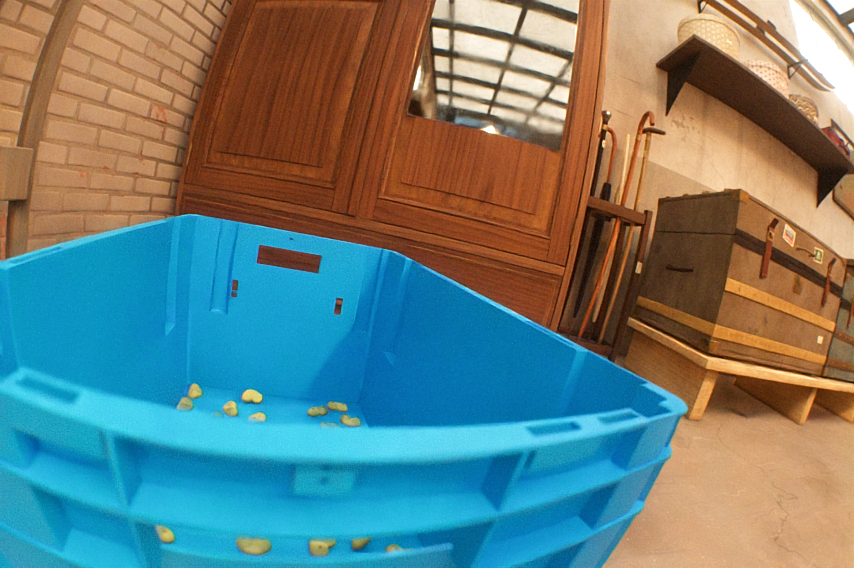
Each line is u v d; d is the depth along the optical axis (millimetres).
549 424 114
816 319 768
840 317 773
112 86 624
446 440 93
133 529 57
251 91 902
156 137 863
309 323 601
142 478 68
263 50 885
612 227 1364
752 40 1229
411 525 88
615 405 197
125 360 262
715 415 891
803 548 236
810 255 745
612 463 135
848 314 766
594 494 140
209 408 493
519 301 917
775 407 975
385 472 94
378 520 87
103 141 658
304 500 87
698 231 968
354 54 875
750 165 1342
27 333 111
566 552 142
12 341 97
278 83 894
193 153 933
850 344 775
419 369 438
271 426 79
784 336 794
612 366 206
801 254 757
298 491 77
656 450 137
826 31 1172
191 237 493
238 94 905
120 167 750
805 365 794
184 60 861
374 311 641
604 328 1291
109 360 226
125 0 529
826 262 745
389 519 88
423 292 471
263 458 68
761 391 1094
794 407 861
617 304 1486
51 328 137
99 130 634
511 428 106
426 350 431
